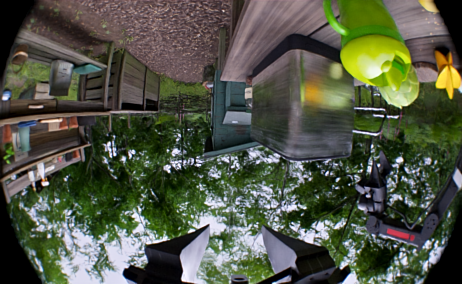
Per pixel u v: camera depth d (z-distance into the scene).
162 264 0.073
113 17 0.736
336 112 0.224
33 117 0.270
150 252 0.072
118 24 0.868
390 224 0.221
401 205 3.958
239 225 20.325
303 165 17.258
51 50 0.349
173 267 0.073
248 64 0.386
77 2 0.307
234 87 1.040
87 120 1.043
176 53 1.862
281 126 0.252
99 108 1.143
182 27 1.203
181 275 0.068
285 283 0.061
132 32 1.091
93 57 1.320
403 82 0.110
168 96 4.900
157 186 12.263
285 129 0.238
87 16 0.534
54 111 0.505
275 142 0.276
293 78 0.213
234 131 1.417
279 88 0.257
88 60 0.838
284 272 0.075
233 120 1.252
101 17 0.655
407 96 0.115
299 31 0.190
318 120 0.219
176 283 0.065
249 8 0.151
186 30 1.272
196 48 1.750
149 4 0.749
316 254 0.071
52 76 0.504
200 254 0.109
